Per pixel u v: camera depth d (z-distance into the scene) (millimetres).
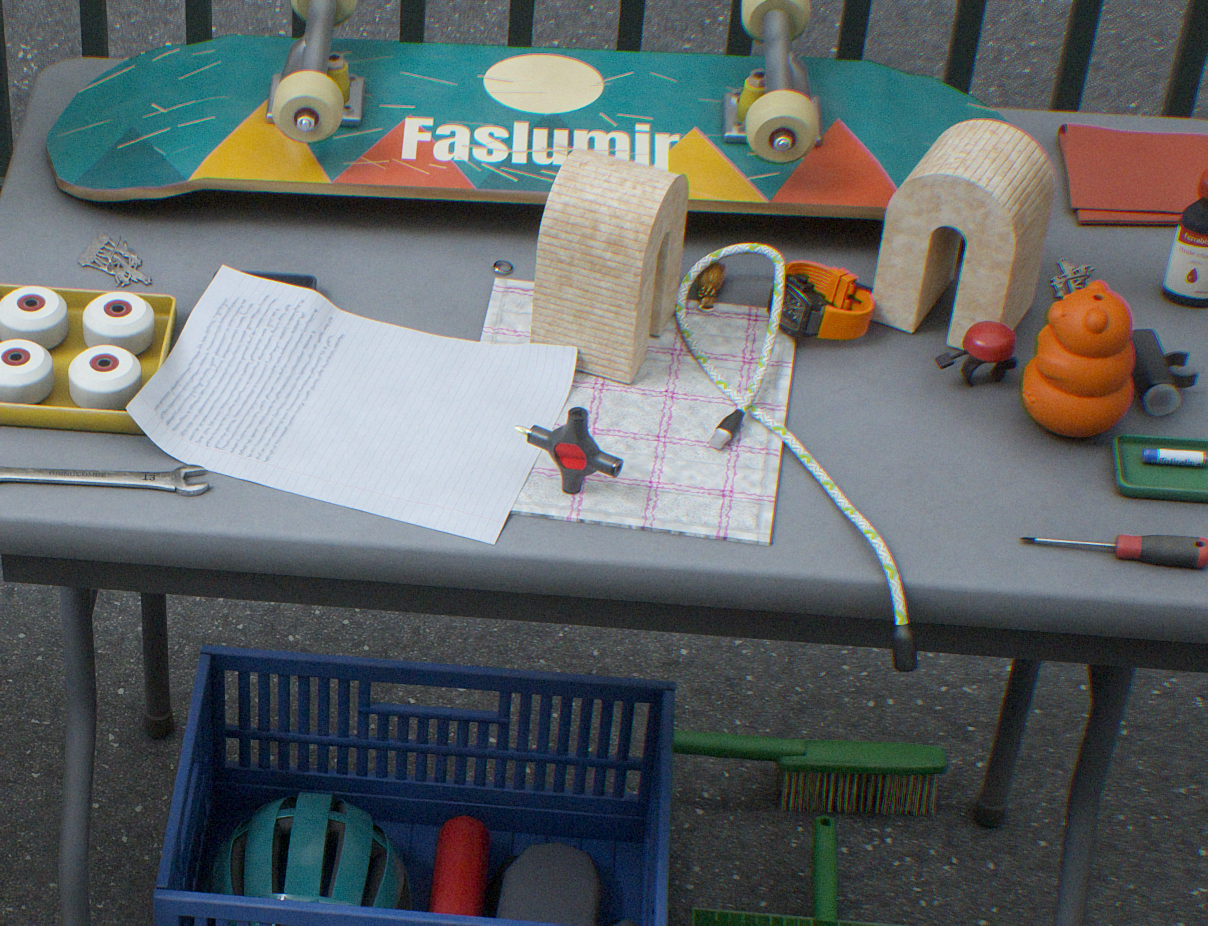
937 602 2086
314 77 2300
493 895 2846
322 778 2906
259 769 2910
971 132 2204
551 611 2197
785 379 2232
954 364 2245
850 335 2252
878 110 2391
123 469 2182
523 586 2128
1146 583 2070
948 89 2444
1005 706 2813
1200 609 2058
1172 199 2375
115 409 2212
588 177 2168
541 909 2808
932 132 2391
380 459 2182
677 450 2177
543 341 2238
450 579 2133
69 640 2439
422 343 2278
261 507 2148
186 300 2324
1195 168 2401
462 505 2139
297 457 2186
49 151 2450
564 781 2868
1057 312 2125
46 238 2386
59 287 2339
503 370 2246
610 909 2847
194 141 2388
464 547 2115
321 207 2407
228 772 2918
